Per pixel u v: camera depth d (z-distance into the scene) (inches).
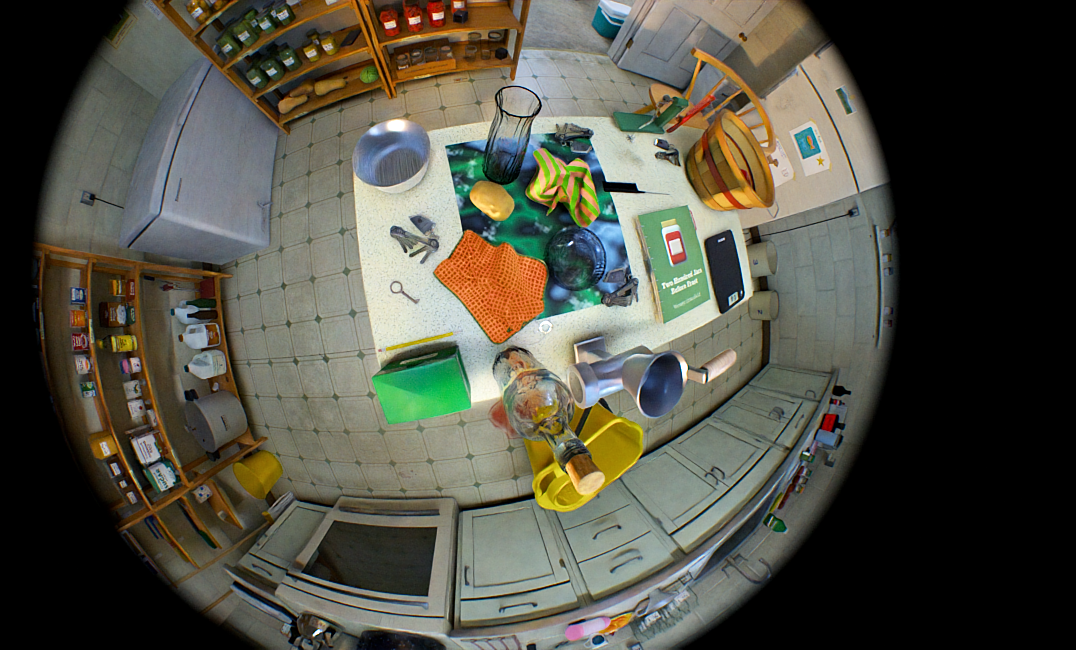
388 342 18.10
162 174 17.52
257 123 41.37
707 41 28.95
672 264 17.62
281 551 19.92
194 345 32.95
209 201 29.18
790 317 33.11
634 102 52.70
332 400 45.64
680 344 46.10
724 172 13.75
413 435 44.94
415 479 43.72
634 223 18.80
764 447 17.86
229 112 31.08
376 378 14.03
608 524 25.32
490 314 18.09
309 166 50.91
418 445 44.69
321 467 43.69
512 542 28.02
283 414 45.06
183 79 19.05
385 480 43.61
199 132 24.11
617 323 18.09
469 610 13.43
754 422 26.32
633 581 11.04
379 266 18.66
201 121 23.91
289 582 11.71
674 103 15.30
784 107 14.00
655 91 30.57
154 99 18.66
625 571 13.67
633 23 37.45
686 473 27.73
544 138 19.65
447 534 29.83
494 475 43.79
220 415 31.87
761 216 30.50
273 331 47.10
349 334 47.08
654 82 54.03
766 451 16.78
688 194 19.23
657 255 17.71
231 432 32.95
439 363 14.12
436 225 18.62
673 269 17.58
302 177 50.64
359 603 12.00
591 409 35.69
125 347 14.48
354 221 49.34
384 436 44.88
